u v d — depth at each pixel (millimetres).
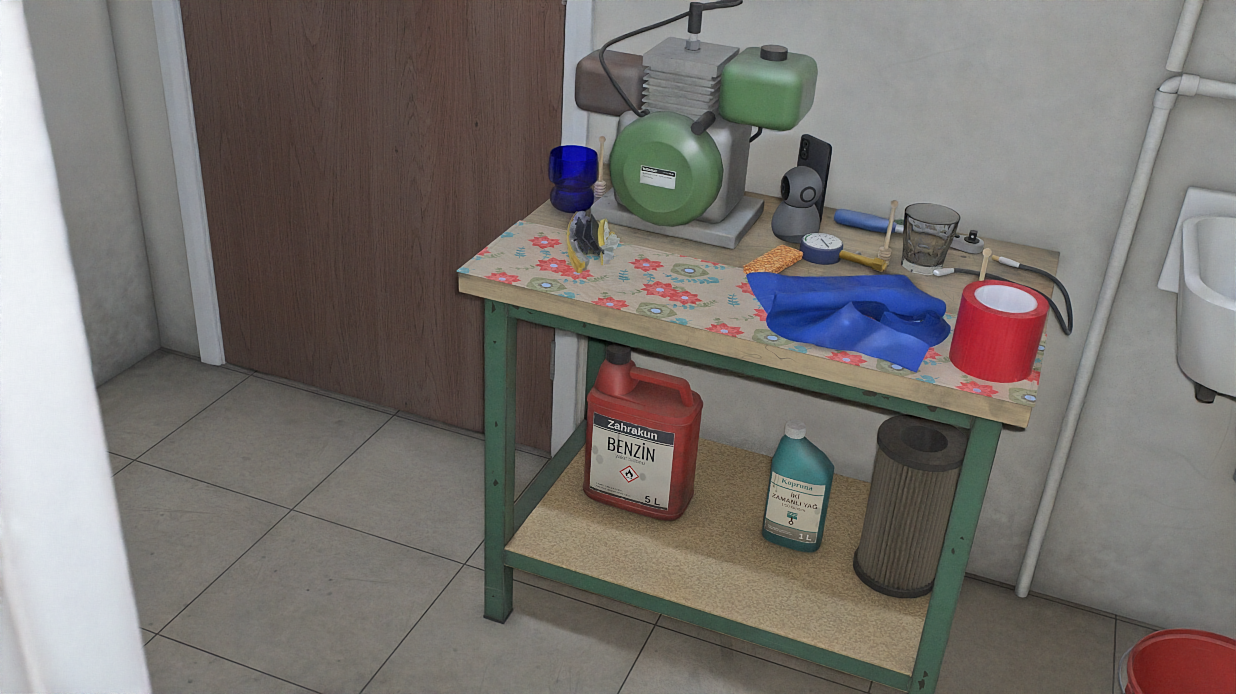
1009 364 1606
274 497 2479
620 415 2108
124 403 2756
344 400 2818
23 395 228
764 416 2406
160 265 2860
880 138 2064
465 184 2431
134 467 2543
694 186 1894
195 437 2652
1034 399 1588
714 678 2097
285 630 2143
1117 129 1913
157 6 2504
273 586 2242
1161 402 2085
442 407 2725
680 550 2119
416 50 2335
